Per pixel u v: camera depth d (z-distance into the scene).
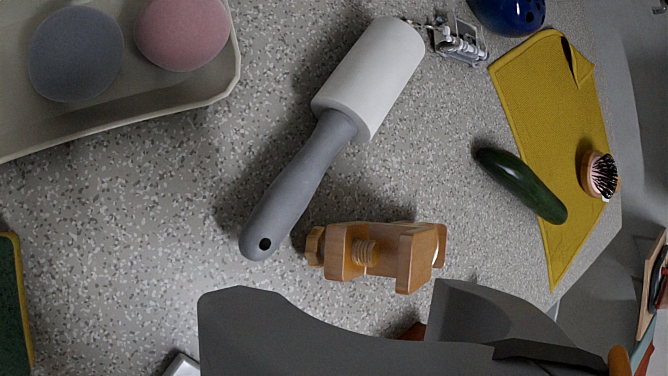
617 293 1.253
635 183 1.047
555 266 0.499
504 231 0.432
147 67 0.254
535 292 0.484
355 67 0.276
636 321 1.175
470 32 0.350
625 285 1.205
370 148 0.339
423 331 0.371
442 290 0.151
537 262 0.475
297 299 0.332
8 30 0.209
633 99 0.929
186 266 0.292
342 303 0.350
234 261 0.306
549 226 0.477
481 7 0.351
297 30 0.297
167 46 0.214
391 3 0.328
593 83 0.514
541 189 0.396
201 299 0.139
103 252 0.267
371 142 0.339
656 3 0.649
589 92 0.512
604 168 0.464
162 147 0.273
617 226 0.619
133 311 0.281
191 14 0.206
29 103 0.226
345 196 0.336
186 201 0.285
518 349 0.082
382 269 0.313
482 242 0.416
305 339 0.093
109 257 0.269
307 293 0.335
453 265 0.400
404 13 0.335
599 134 0.538
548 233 0.478
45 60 0.183
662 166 0.906
